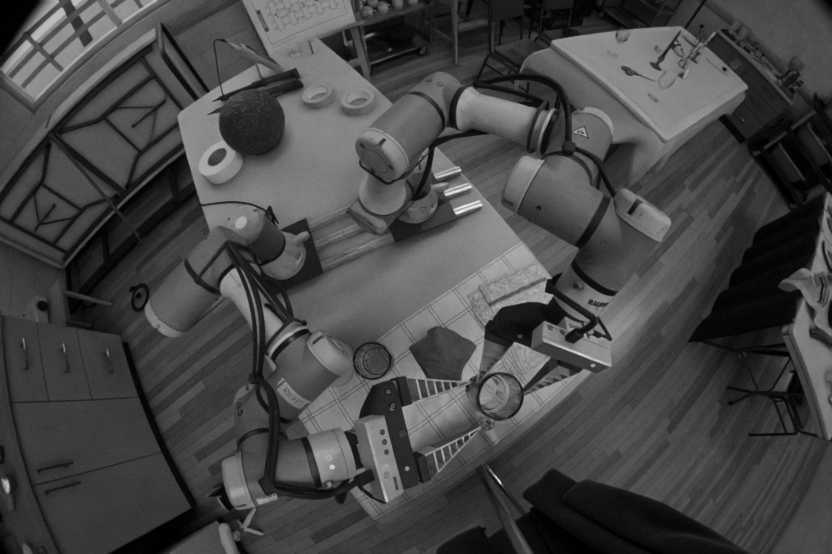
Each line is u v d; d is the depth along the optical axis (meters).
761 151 1.800
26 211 0.820
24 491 0.349
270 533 1.161
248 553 1.118
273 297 0.308
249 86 0.856
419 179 0.567
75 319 1.279
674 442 1.324
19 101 0.515
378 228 0.543
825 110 1.016
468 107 0.315
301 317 0.693
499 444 0.640
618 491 0.418
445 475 0.619
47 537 0.336
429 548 1.187
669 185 1.729
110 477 0.745
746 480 1.245
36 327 0.689
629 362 1.428
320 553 1.153
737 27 1.310
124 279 1.439
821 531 0.804
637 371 1.418
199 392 1.314
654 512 0.319
